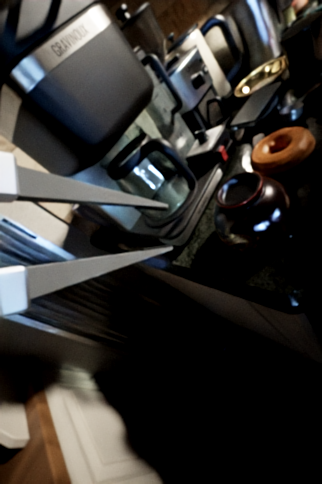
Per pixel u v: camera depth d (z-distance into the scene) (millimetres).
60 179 111
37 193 101
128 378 847
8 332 554
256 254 270
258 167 331
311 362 833
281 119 393
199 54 452
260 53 593
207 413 925
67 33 211
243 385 945
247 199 234
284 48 432
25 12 187
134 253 144
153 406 741
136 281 834
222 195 276
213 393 999
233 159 446
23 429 403
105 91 245
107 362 773
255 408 869
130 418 599
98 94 239
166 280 741
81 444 427
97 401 596
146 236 418
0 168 90
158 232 389
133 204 148
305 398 796
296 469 700
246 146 444
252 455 788
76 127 229
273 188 244
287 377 867
